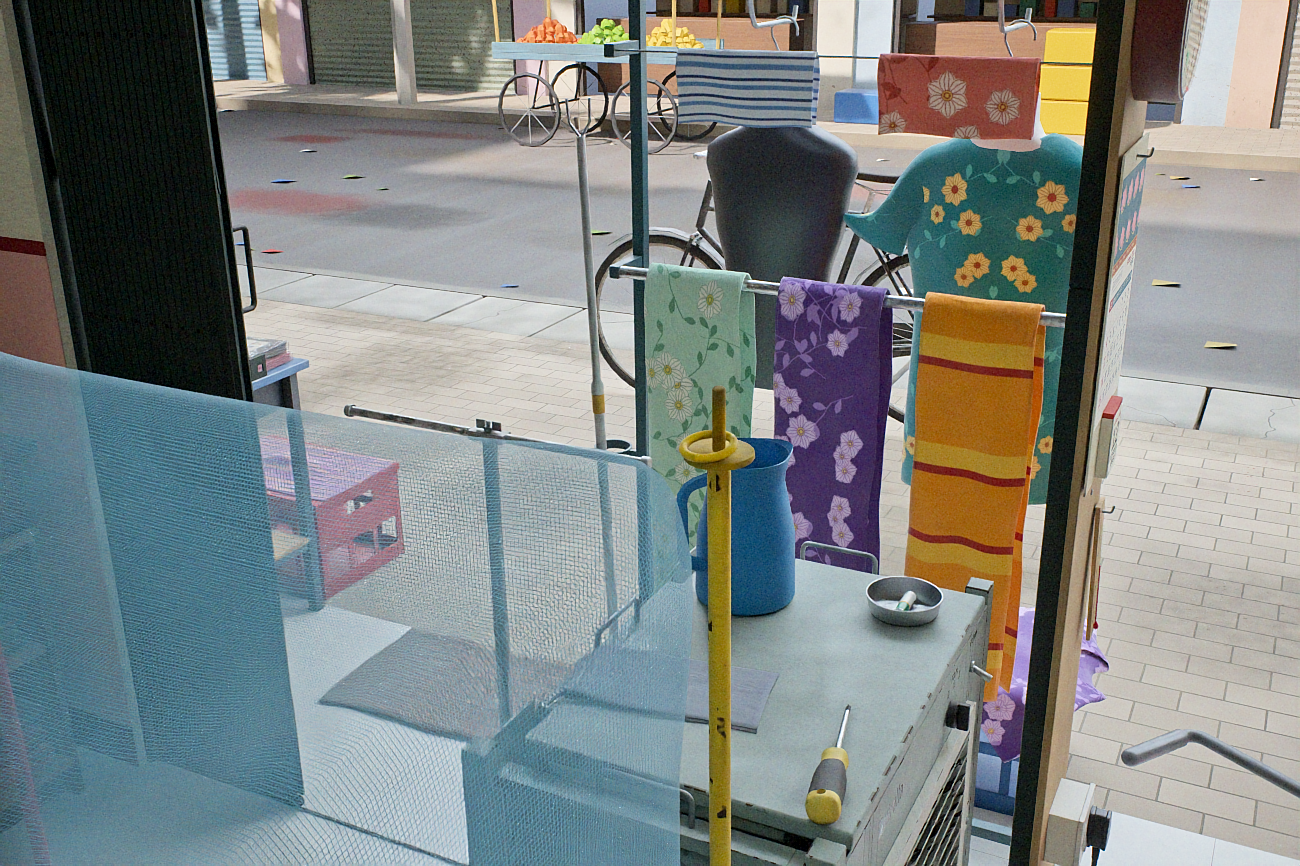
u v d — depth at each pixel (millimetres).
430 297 7049
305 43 16322
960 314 2147
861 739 1324
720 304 2330
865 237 2494
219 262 2446
